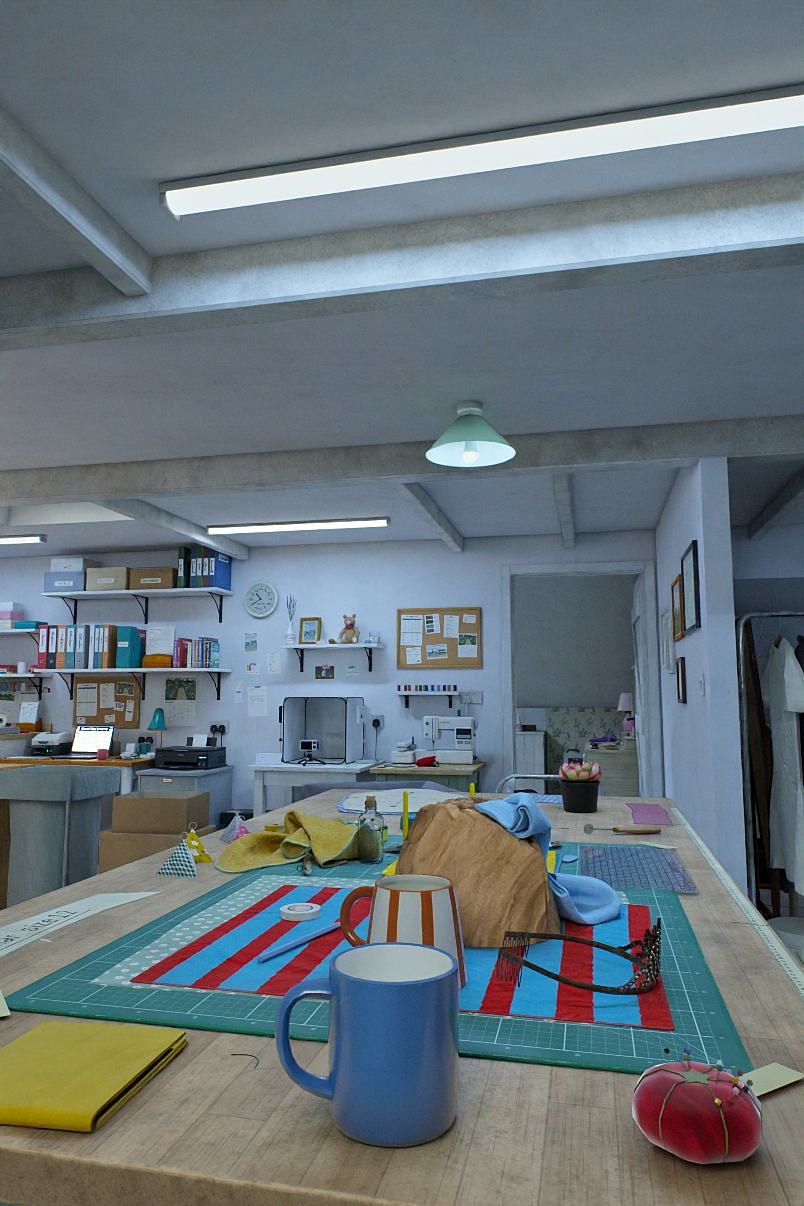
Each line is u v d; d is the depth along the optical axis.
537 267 1.805
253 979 0.749
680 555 3.997
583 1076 0.569
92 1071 0.547
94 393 2.957
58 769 4.223
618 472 4.001
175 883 1.147
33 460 3.807
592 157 1.655
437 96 1.486
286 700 5.396
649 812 1.839
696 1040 0.620
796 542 5.181
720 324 2.400
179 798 3.705
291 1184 0.443
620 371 2.750
